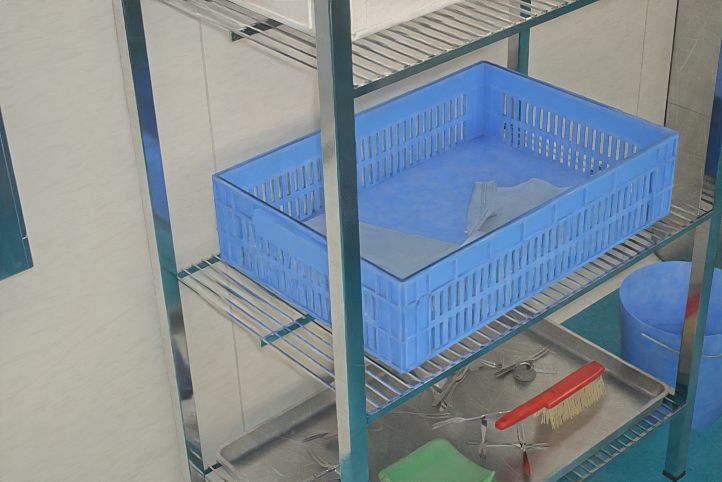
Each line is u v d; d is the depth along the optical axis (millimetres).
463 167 2164
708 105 2755
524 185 2067
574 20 2486
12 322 1841
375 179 2117
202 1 1848
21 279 1822
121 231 1913
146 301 2004
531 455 2145
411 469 2100
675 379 2413
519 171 2145
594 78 2611
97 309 1941
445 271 1652
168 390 2116
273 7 1514
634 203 1926
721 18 2641
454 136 2222
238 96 1967
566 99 2079
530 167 2156
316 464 2144
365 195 2090
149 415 2109
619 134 2019
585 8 2495
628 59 2670
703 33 2692
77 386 1975
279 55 1992
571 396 2223
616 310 2863
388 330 1653
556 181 2110
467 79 2184
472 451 2160
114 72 1791
